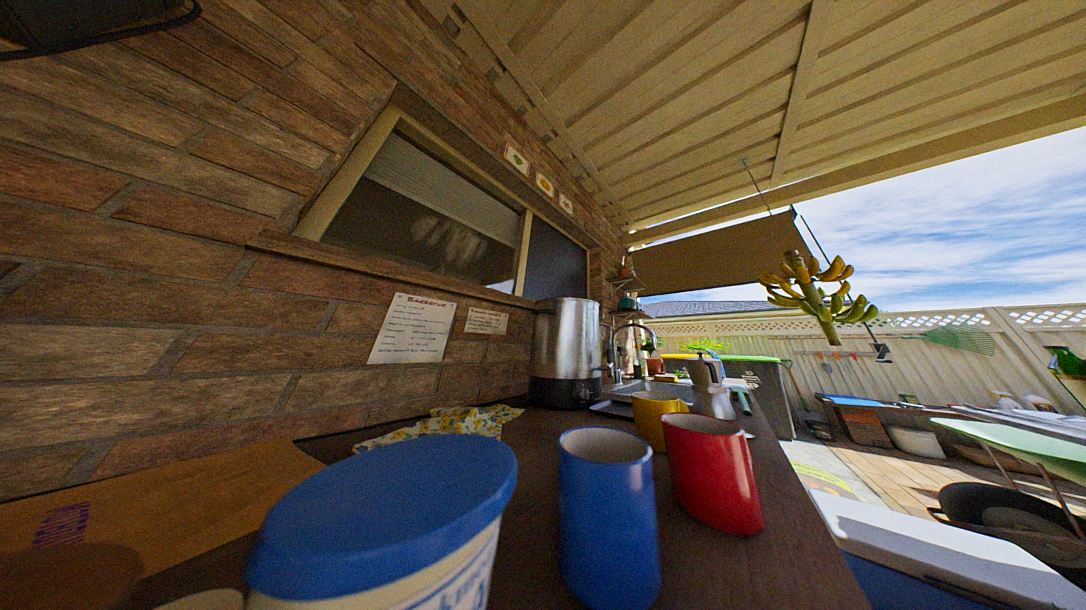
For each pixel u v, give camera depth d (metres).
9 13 0.229
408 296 0.516
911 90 0.972
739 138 1.215
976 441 1.860
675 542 0.168
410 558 0.071
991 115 1.060
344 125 0.497
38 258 0.240
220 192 0.341
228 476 0.237
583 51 0.897
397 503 0.089
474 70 0.916
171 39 0.339
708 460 0.196
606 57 0.896
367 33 0.589
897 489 1.364
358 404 0.412
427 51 0.743
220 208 0.338
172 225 0.304
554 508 0.201
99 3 0.275
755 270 1.409
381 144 0.633
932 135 1.164
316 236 0.478
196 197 0.326
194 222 0.318
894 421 2.195
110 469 0.242
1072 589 0.538
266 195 0.378
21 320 0.228
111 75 0.295
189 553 0.150
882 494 1.312
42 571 0.060
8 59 0.227
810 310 0.868
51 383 0.232
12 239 0.232
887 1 0.732
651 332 0.930
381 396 0.439
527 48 0.877
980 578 0.560
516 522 0.184
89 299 0.254
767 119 1.112
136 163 0.294
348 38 0.548
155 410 0.267
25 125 0.248
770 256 1.389
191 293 0.304
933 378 2.155
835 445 2.009
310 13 0.495
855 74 0.933
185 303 0.299
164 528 0.170
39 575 0.059
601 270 1.519
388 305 0.483
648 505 0.143
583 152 1.324
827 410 2.467
